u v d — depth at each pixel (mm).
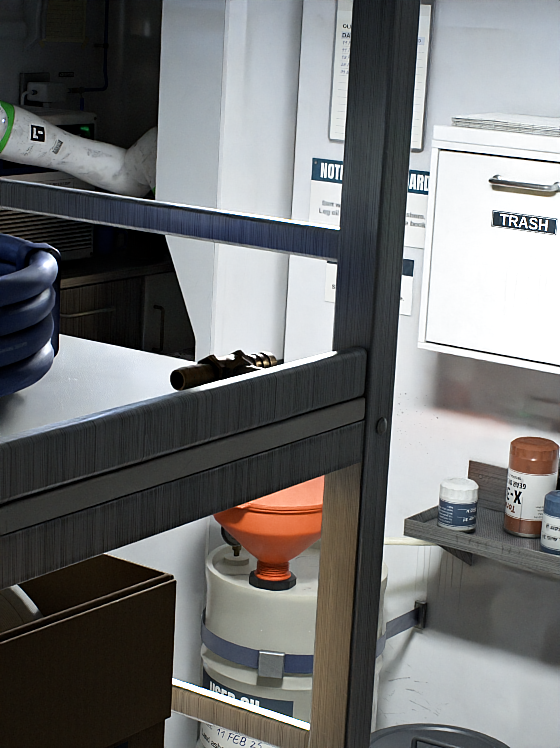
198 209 1113
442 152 3237
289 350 3785
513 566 3548
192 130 3569
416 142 3512
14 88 5846
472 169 3207
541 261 3155
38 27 5786
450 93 3469
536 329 3181
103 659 980
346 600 1080
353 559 1072
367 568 1080
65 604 1077
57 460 827
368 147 1023
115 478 865
